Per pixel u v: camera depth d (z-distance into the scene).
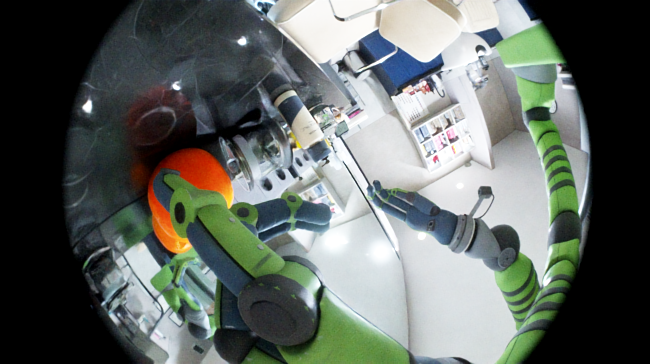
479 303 0.552
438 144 1.936
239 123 0.210
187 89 0.080
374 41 1.356
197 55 0.060
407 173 2.477
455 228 0.174
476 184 1.576
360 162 2.625
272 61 0.127
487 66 1.050
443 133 1.855
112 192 0.054
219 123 0.167
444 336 0.541
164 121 0.083
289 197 0.091
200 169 0.127
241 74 0.116
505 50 0.111
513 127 1.441
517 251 0.089
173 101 0.076
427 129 1.912
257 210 0.073
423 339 0.632
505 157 1.365
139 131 0.061
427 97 1.915
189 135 0.134
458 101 1.608
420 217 0.236
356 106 1.076
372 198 0.270
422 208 0.233
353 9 0.398
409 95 1.960
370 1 0.363
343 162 1.112
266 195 0.333
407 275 1.322
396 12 0.367
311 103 0.354
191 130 0.130
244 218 0.065
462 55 0.632
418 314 0.869
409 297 1.081
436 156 2.015
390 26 0.496
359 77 1.863
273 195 0.354
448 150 1.918
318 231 0.107
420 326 0.755
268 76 0.149
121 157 0.053
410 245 1.658
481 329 0.362
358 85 2.141
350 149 2.585
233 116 0.179
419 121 2.100
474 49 0.535
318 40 0.537
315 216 0.093
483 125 1.334
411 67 1.376
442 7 0.202
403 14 0.353
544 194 0.497
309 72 0.198
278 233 0.095
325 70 1.108
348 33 0.580
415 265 1.365
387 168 2.541
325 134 0.409
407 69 1.397
